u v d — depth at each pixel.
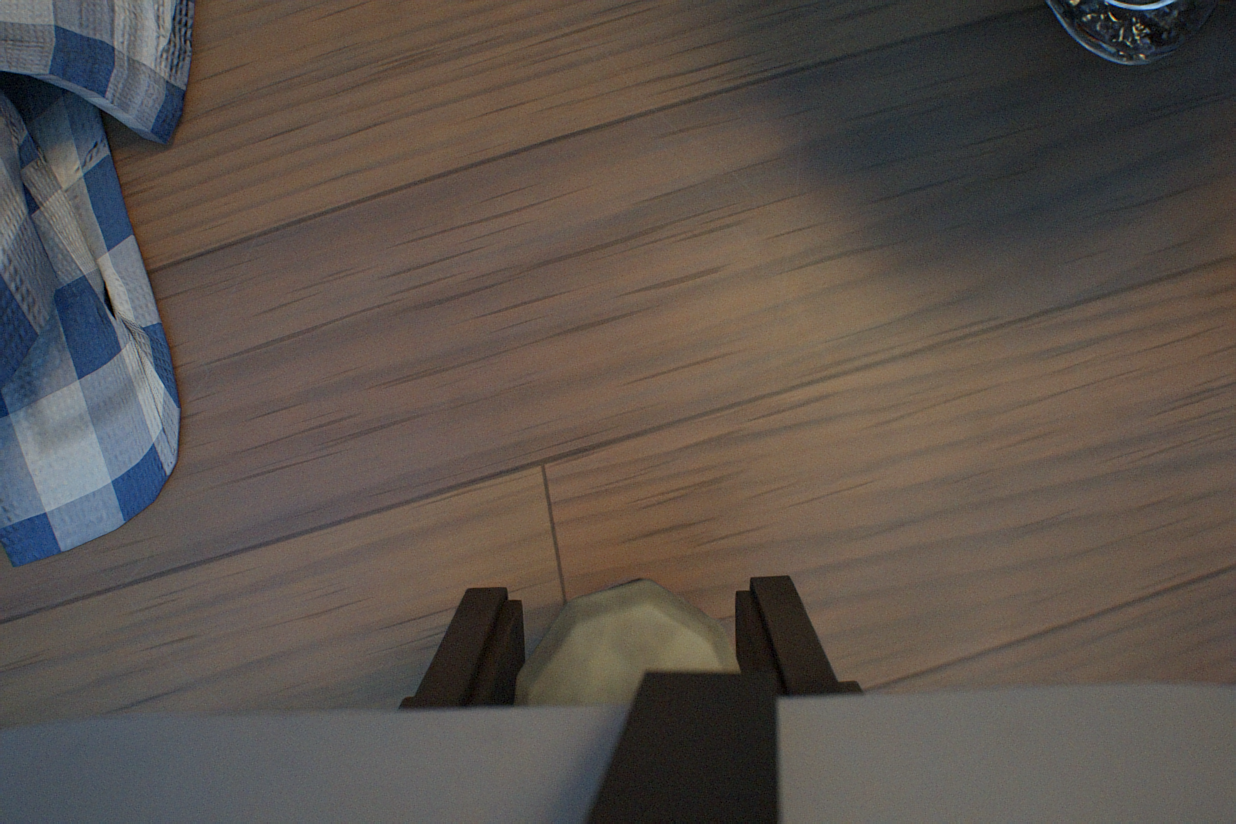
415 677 0.182
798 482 0.181
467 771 0.054
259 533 0.184
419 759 0.056
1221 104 0.180
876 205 0.182
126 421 0.183
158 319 0.183
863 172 0.182
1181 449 0.178
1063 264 0.180
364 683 0.182
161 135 0.182
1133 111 0.181
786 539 0.180
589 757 0.055
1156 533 0.178
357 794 0.052
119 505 0.183
